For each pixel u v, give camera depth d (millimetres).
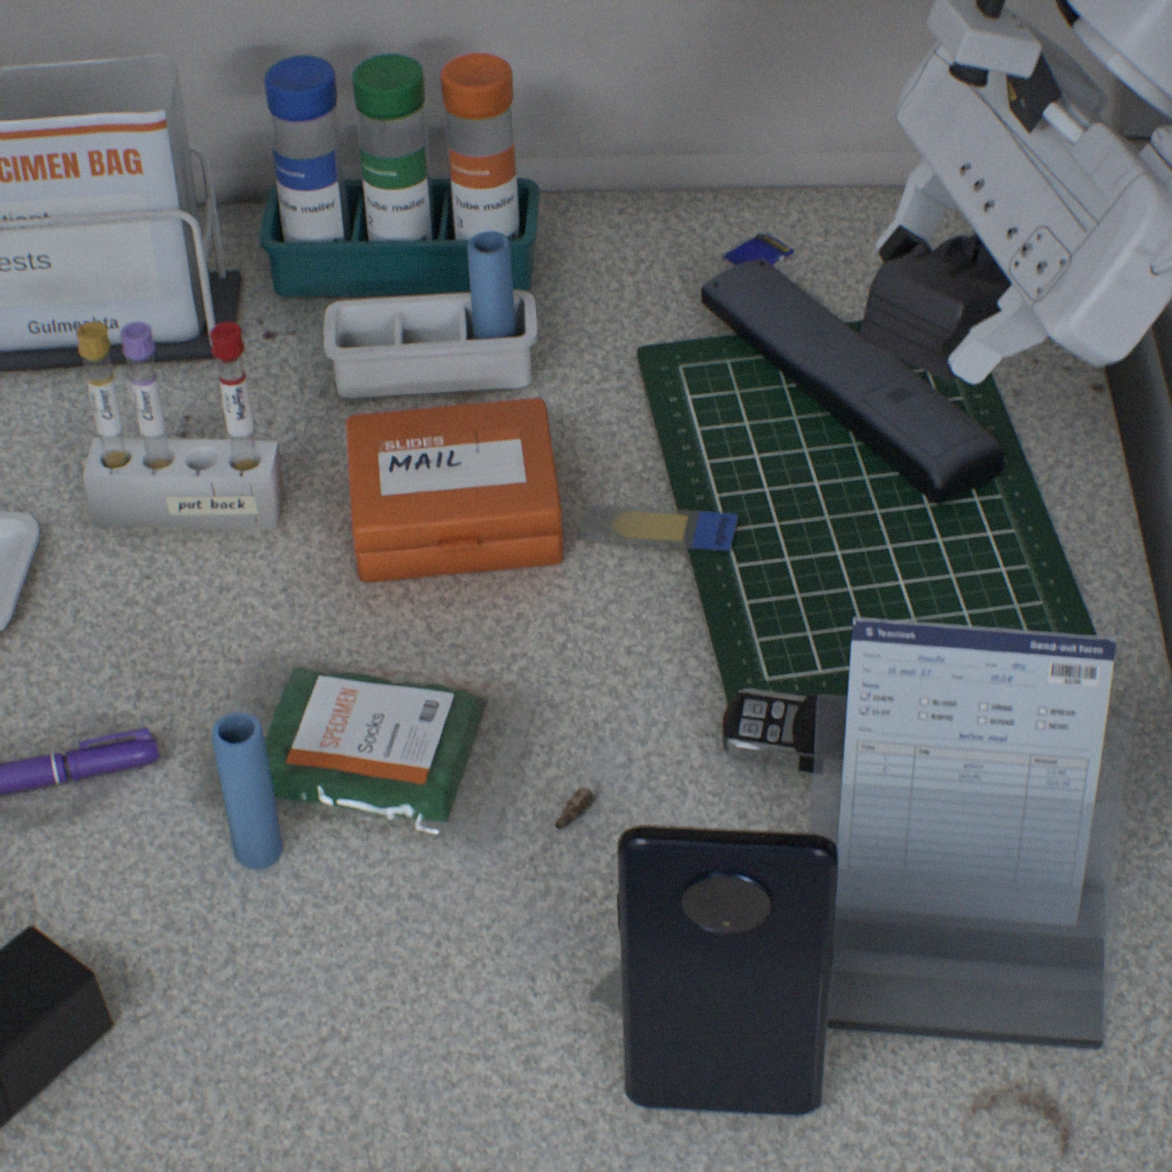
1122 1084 1066
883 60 1450
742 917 968
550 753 1207
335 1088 1079
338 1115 1070
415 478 1287
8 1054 1048
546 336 1417
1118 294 1028
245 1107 1074
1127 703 1216
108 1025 1098
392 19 1432
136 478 1299
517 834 1174
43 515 1331
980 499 1313
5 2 1420
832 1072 1077
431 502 1275
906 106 1170
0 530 1316
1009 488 1318
